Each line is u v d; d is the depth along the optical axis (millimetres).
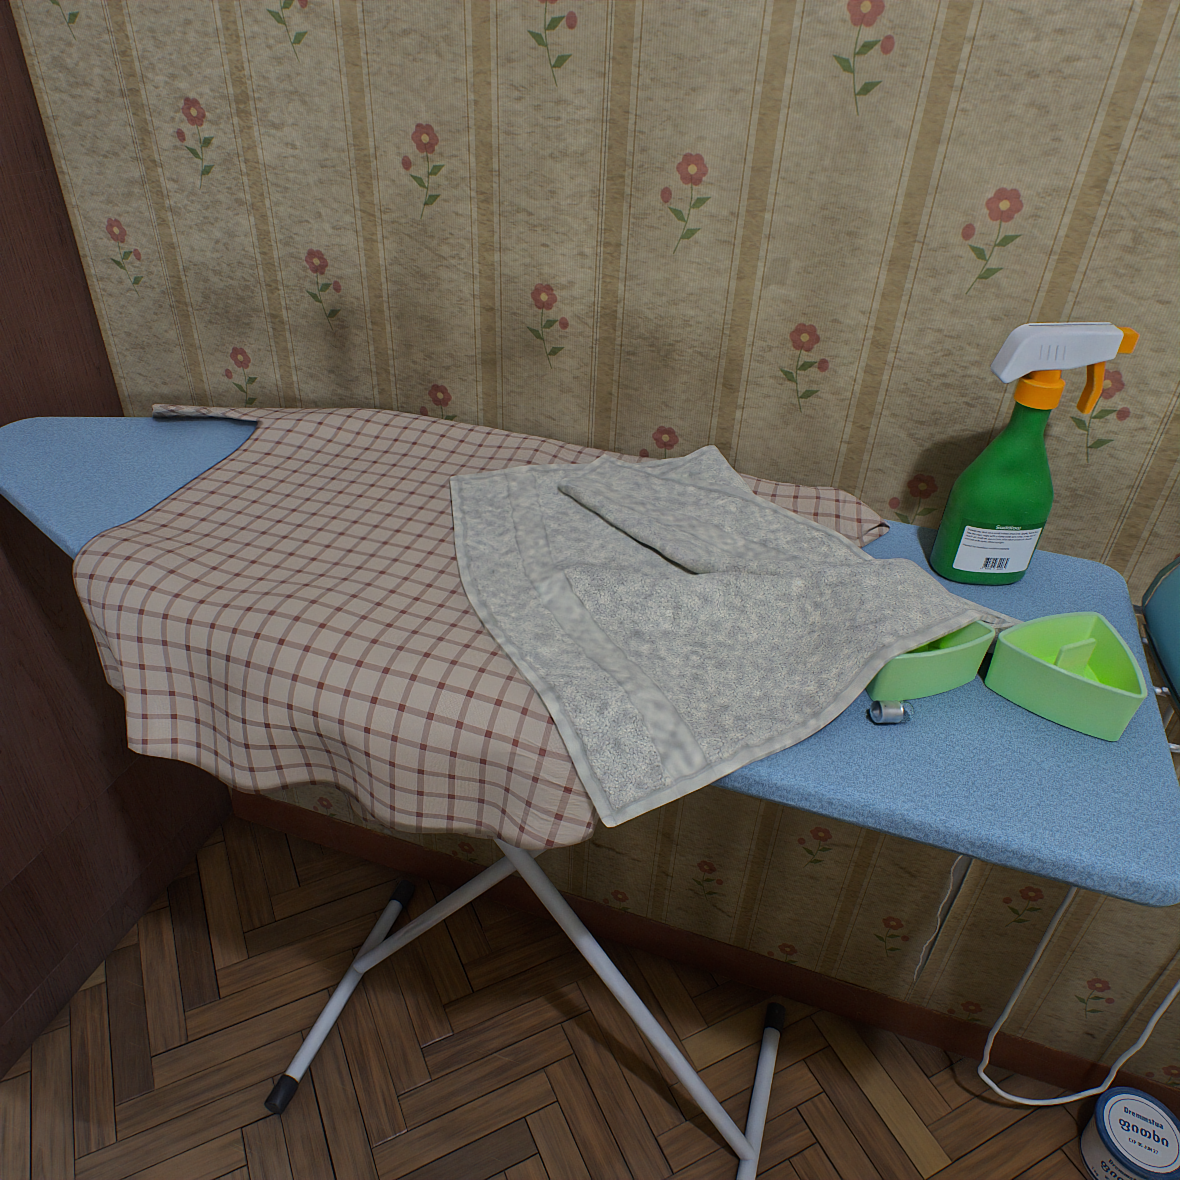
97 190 1023
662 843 1321
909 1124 1259
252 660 673
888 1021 1354
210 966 1403
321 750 688
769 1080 1277
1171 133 685
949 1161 1223
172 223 1015
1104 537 868
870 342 840
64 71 956
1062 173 721
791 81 747
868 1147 1233
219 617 693
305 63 869
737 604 716
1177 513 835
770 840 1244
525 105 825
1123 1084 1268
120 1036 1309
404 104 860
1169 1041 1207
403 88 852
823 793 592
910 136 741
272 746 688
